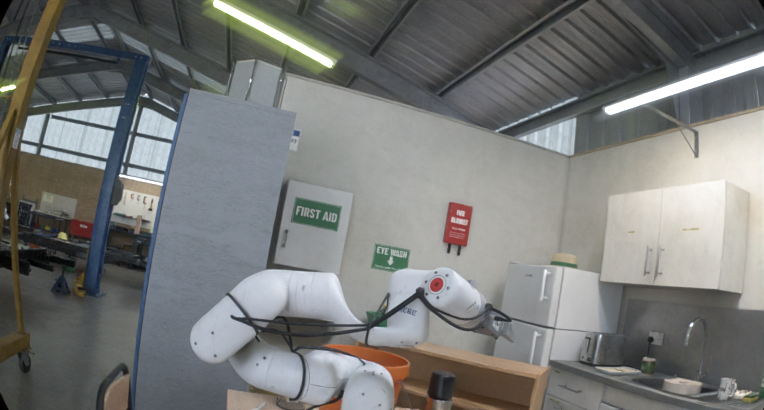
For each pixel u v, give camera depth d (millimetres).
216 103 1723
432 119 3367
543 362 2617
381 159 3228
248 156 1751
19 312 2431
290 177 3028
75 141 11645
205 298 1668
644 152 2914
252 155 1756
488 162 3489
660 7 2668
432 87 5334
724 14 2353
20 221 10483
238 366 852
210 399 1644
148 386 1572
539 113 4797
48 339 3480
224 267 1698
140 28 7042
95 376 3068
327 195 2943
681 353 2279
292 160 3039
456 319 821
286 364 829
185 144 1679
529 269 2942
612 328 2802
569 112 4248
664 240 2293
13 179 2194
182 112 1683
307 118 3086
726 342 1985
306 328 2997
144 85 11043
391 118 3270
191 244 1665
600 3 2962
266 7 4820
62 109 11455
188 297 1649
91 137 11834
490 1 3544
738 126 2151
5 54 6030
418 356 2587
